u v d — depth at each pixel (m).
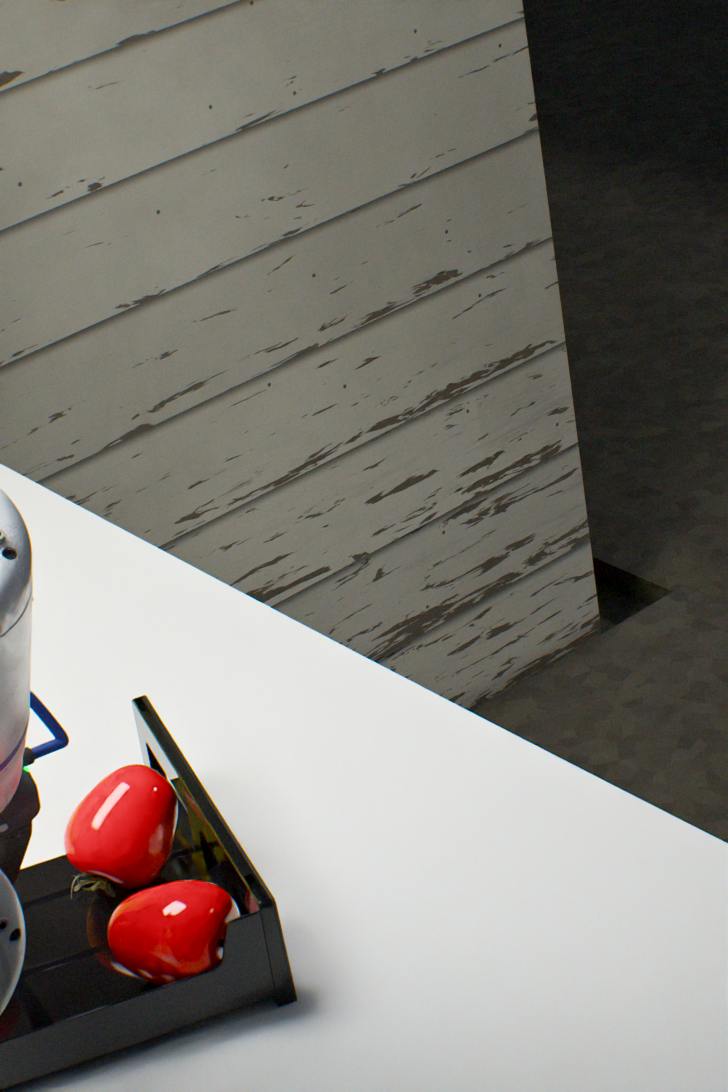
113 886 1.437
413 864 1.440
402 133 2.888
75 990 1.355
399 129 2.883
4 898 0.953
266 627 1.696
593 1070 1.263
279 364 2.858
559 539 3.236
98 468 2.730
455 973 1.347
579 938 1.361
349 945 1.381
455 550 3.119
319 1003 1.339
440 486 3.073
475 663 3.195
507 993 1.327
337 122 2.821
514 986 1.331
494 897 1.403
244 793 1.525
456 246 2.988
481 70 2.941
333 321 2.894
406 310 2.963
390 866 1.441
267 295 2.821
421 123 2.902
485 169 2.986
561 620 3.279
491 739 1.544
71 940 1.395
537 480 3.181
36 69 2.545
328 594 2.999
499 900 1.400
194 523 2.838
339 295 2.890
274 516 2.913
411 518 3.056
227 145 2.730
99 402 2.708
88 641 1.709
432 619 3.124
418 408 3.016
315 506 2.950
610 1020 1.296
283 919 1.409
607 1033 1.287
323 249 2.856
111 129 2.625
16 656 1.110
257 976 1.326
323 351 2.896
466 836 1.458
